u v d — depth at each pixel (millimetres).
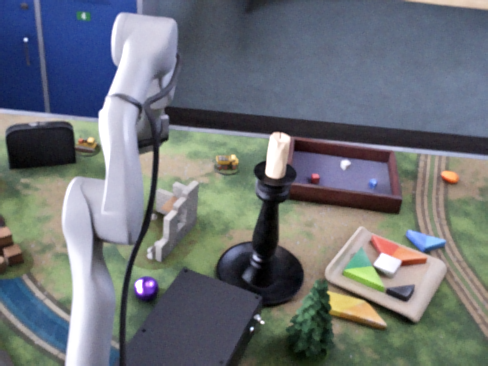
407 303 1150
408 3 2874
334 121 3242
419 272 1221
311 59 3046
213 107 3213
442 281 1235
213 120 3252
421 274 1217
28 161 1380
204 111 3223
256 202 1374
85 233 663
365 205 1382
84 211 656
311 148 1522
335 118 3232
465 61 3032
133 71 725
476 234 1359
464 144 3298
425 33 2955
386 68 3063
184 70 3097
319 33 2968
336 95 3155
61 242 1220
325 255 1262
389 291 1162
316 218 1350
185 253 1224
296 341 1043
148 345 955
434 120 3224
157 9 2894
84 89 2655
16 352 1013
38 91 2666
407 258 1230
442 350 1100
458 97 3145
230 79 3119
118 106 686
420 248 1298
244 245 1249
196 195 1243
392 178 1446
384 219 1370
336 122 3246
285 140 1020
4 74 2624
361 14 2910
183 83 3138
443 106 3176
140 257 1203
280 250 1248
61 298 1110
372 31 2956
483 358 1095
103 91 2658
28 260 1169
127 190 659
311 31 2963
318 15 2917
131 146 672
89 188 667
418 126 3247
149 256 1203
